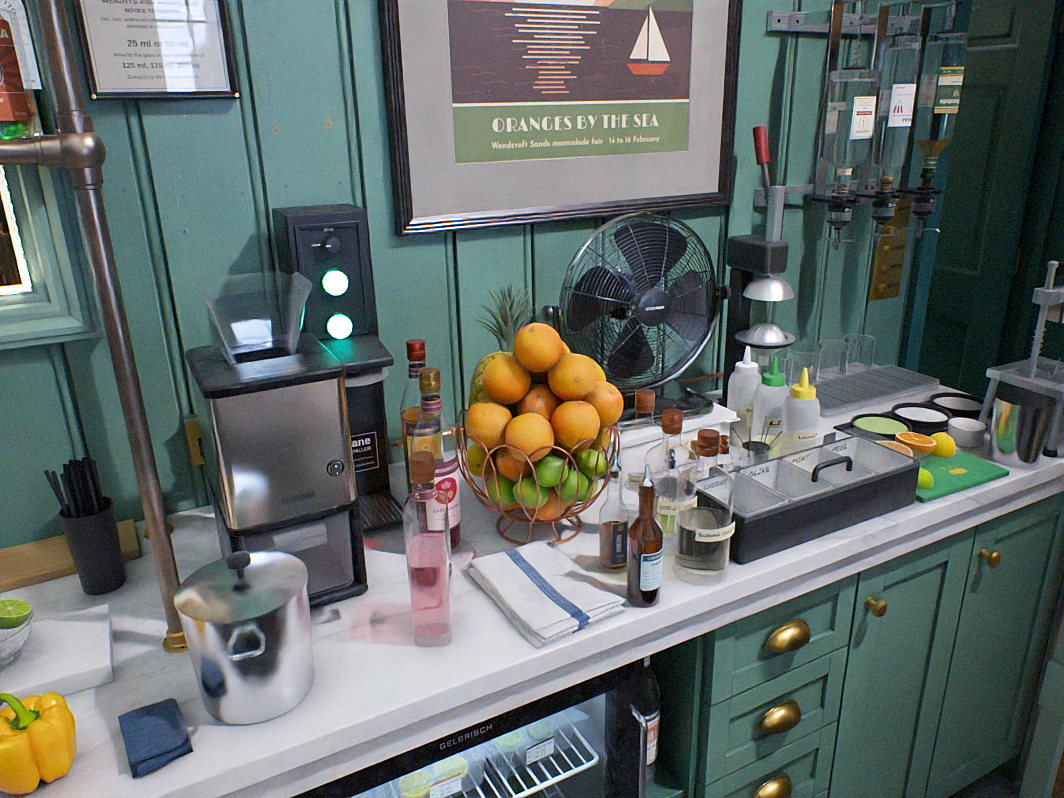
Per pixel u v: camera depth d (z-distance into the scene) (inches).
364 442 57.19
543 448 47.38
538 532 54.09
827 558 51.88
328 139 55.24
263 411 41.26
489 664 41.45
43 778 34.09
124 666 41.82
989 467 61.18
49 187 47.14
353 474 45.04
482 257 63.46
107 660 40.46
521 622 44.21
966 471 60.55
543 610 44.33
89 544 46.67
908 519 55.06
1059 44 108.48
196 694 39.72
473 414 48.93
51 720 33.75
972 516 59.88
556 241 66.27
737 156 72.71
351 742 37.97
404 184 57.95
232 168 52.88
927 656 64.80
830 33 66.45
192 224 52.71
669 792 55.23
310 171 55.29
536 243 65.41
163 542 41.08
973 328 124.31
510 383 48.54
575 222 66.61
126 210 50.65
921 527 56.13
